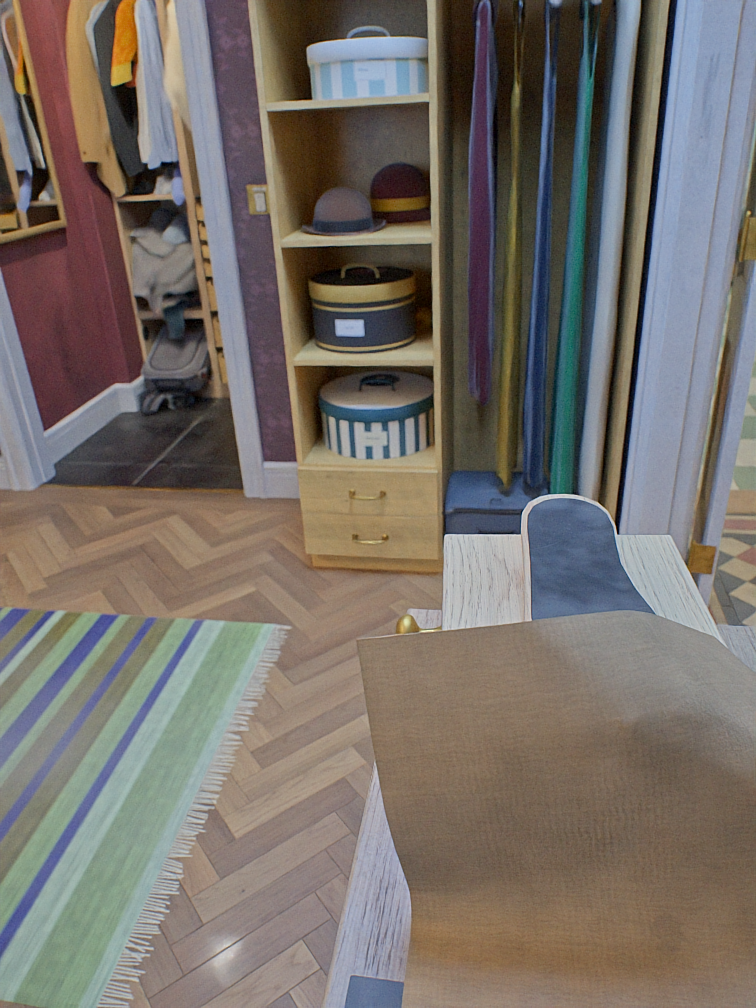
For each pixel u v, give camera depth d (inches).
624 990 17.05
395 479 90.91
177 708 77.43
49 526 115.55
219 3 89.84
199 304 160.09
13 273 125.42
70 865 61.14
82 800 67.17
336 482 92.43
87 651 86.72
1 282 117.02
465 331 103.50
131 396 159.80
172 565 103.39
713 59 58.49
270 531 110.67
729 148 61.56
